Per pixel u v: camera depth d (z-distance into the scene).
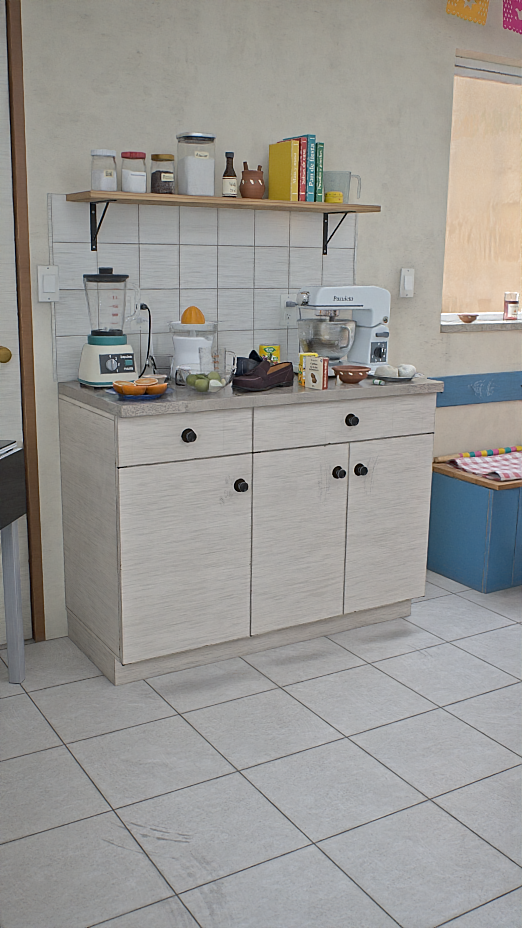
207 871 1.974
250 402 2.749
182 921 1.822
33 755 2.425
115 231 2.987
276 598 2.994
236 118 3.133
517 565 3.715
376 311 3.289
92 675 2.897
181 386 2.930
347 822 2.156
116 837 2.086
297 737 2.539
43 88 2.780
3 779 2.310
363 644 3.162
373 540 3.162
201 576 2.825
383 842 2.082
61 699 2.736
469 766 2.403
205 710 2.684
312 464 2.960
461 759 2.437
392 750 2.478
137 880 1.941
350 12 3.280
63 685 2.826
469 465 3.778
